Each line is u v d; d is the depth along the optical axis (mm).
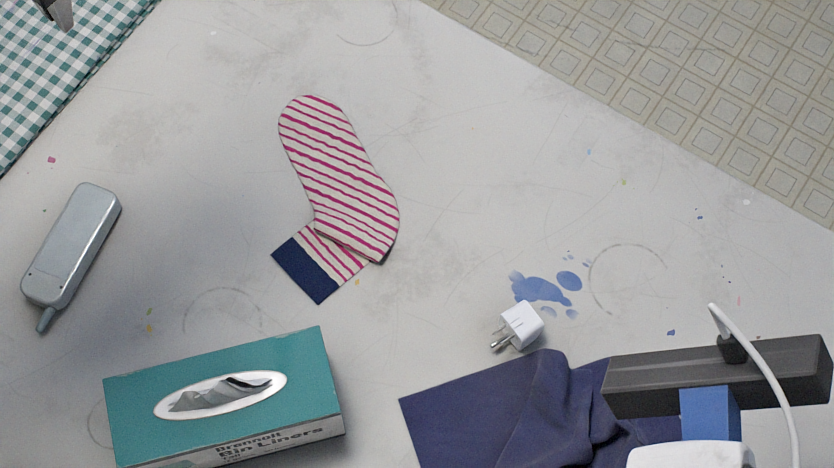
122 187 1215
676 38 2155
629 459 619
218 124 1245
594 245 1191
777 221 1202
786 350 626
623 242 1192
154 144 1235
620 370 679
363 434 1113
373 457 1104
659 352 674
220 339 1150
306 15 1300
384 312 1162
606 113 1252
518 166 1226
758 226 1200
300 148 1231
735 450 588
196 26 1294
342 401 1125
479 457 1103
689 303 1166
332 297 1168
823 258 1186
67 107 1253
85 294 1168
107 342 1148
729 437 625
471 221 1201
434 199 1211
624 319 1159
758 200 1212
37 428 1114
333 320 1158
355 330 1154
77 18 1283
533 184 1218
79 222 1172
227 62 1275
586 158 1230
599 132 1243
